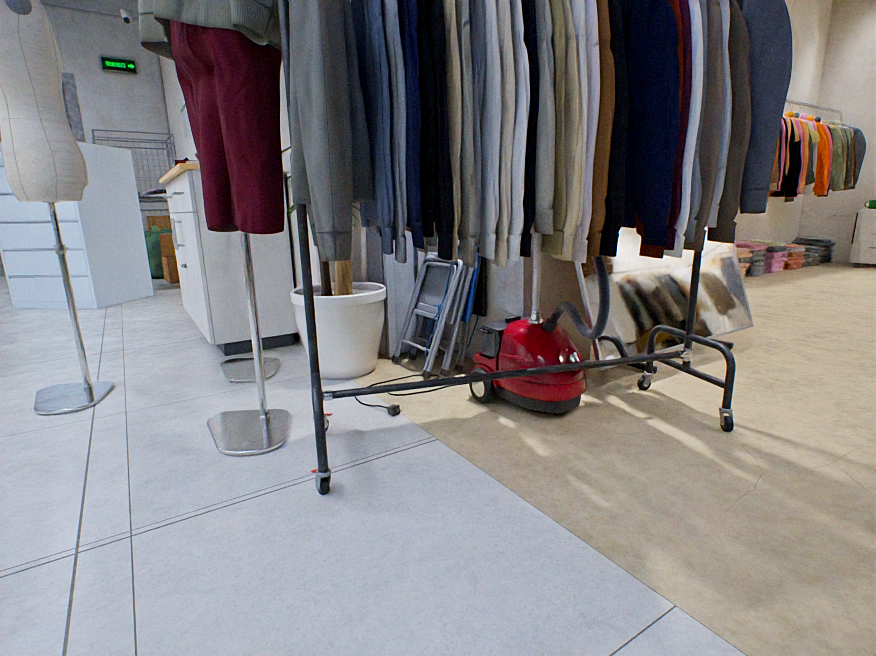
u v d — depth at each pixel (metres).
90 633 0.820
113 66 5.842
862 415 1.597
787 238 5.775
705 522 1.076
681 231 1.208
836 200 5.530
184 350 2.508
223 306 2.326
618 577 0.921
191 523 1.106
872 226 4.983
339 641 0.796
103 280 3.706
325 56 0.842
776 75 1.142
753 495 1.172
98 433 1.572
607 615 0.836
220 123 1.342
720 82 1.131
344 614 0.849
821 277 4.522
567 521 1.088
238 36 1.208
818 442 1.424
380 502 1.172
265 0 1.160
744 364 2.124
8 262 3.651
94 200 3.616
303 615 0.848
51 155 1.622
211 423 1.592
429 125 0.972
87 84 5.764
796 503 1.137
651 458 1.352
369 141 1.071
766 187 1.194
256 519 1.116
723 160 1.180
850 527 1.050
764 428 1.518
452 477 1.275
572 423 1.579
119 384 2.023
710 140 1.169
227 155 1.301
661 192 1.138
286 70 1.121
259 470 1.328
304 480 1.274
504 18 0.993
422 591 0.897
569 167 1.077
